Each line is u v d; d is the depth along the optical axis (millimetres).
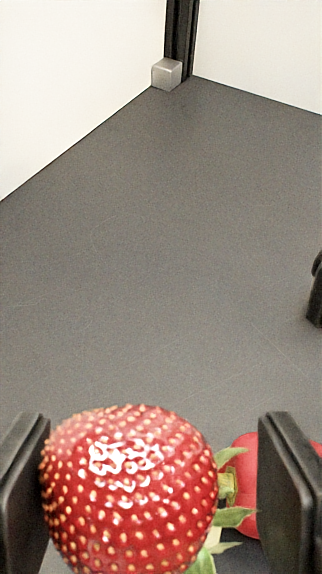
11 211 606
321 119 792
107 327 498
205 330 503
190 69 853
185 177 671
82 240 579
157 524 94
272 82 808
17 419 115
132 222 605
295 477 91
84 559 96
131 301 522
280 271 563
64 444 98
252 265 567
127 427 102
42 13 550
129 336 493
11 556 88
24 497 96
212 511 104
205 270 558
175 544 96
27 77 570
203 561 116
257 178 678
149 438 102
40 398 443
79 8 600
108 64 702
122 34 702
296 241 598
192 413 441
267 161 707
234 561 364
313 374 475
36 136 628
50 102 625
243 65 814
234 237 597
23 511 96
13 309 507
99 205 623
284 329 509
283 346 495
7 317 500
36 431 111
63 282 535
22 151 616
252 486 336
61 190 638
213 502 104
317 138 754
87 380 457
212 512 104
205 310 520
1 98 548
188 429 110
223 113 788
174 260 566
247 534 337
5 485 89
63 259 557
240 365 477
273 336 502
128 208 622
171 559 96
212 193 651
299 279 557
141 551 94
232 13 769
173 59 836
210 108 796
